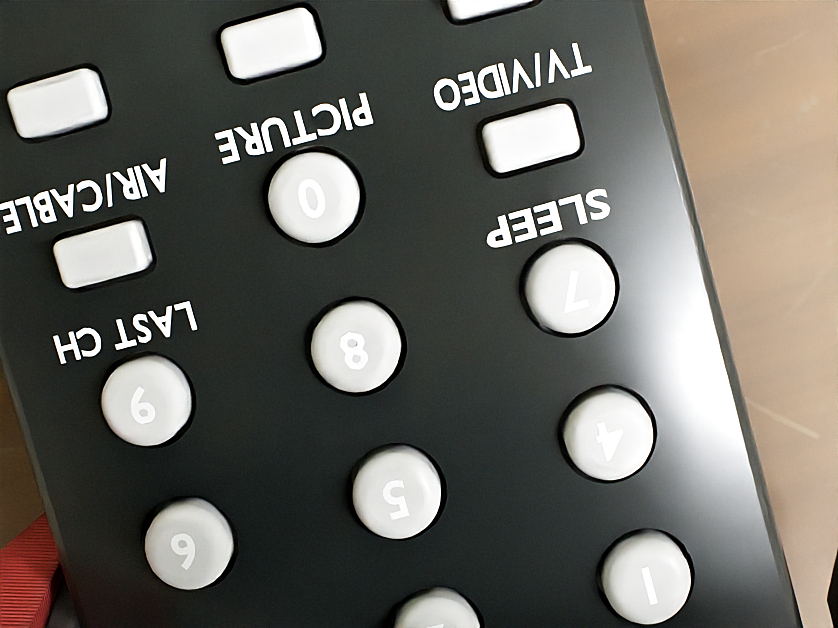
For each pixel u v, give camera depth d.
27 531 0.113
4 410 0.126
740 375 0.124
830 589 0.117
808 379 0.124
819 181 0.122
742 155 0.122
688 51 0.121
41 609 0.105
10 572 0.108
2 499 0.127
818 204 0.122
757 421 0.125
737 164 0.122
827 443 0.125
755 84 0.121
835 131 0.122
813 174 0.122
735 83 0.121
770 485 0.125
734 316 0.124
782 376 0.124
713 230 0.123
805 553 0.126
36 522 0.114
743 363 0.124
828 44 0.121
